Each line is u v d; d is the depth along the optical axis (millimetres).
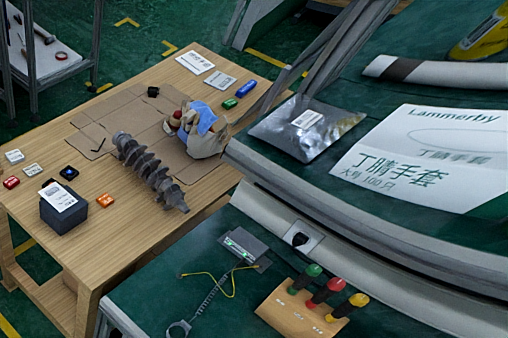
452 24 1032
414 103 933
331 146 888
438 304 1020
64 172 1373
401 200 804
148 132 1503
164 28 3331
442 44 1008
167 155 1439
